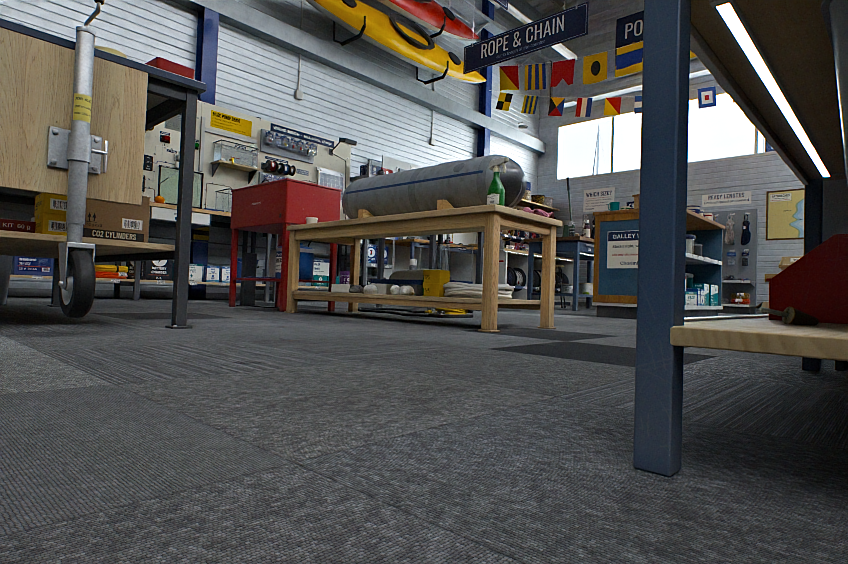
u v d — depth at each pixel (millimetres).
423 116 8240
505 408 754
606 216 4441
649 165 508
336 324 2384
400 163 7571
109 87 1693
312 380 925
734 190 8348
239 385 855
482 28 8913
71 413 639
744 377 1154
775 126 939
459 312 3461
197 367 1023
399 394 828
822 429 695
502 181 2461
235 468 468
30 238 1592
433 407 744
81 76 1574
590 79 8006
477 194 2517
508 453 541
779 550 349
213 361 1110
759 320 740
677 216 493
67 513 366
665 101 501
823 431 684
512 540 350
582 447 572
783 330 481
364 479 452
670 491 450
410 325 2498
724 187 8456
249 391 810
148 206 2074
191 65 5571
